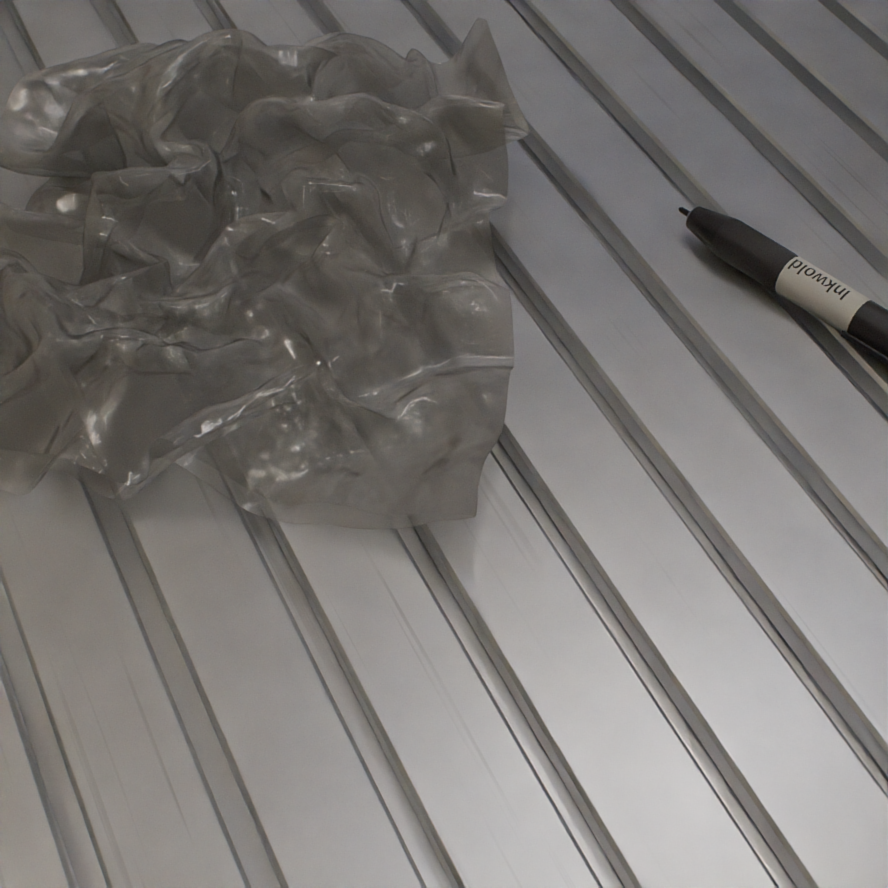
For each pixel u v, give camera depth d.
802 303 0.550
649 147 0.635
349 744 0.439
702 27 0.682
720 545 0.495
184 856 0.416
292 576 0.494
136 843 0.418
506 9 0.692
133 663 0.458
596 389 0.549
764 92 0.649
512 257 0.581
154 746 0.439
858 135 0.644
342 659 0.461
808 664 0.465
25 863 0.415
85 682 0.453
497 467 0.509
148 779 0.432
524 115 0.639
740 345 0.547
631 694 0.449
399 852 0.416
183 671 0.470
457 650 0.460
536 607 0.470
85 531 0.492
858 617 0.467
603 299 0.563
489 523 0.493
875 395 0.540
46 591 0.476
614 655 0.459
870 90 0.649
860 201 0.600
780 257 0.554
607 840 0.420
